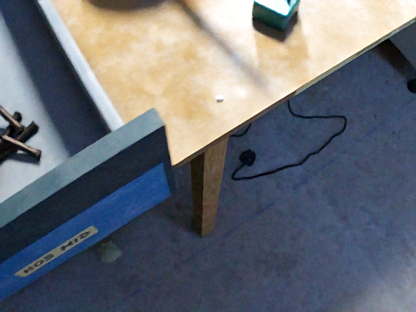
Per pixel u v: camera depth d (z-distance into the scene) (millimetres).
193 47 540
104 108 379
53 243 379
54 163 467
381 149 1460
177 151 489
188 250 1322
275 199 1387
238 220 1360
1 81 505
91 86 387
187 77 523
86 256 1304
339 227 1356
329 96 1530
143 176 378
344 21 565
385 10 577
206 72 527
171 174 422
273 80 525
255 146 1452
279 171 1422
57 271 1282
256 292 1278
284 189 1400
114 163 319
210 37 546
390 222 1364
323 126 1485
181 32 548
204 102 512
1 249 316
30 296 1246
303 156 1443
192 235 1339
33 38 530
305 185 1406
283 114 1497
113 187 358
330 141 1459
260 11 538
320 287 1285
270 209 1375
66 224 360
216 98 514
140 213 469
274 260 1316
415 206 1385
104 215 402
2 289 398
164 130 325
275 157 1439
